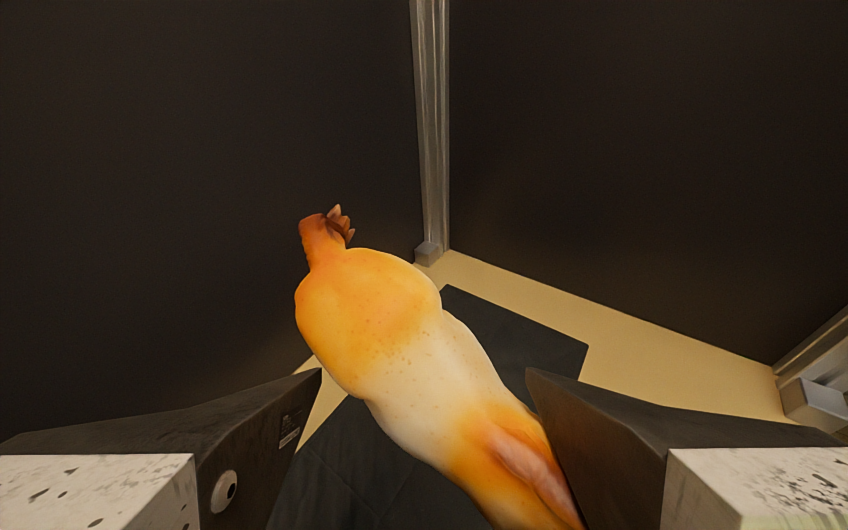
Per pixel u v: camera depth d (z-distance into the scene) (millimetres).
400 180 495
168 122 232
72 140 196
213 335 317
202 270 287
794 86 269
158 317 269
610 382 397
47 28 174
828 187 289
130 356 261
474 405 95
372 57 370
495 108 435
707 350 427
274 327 379
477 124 464
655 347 435
